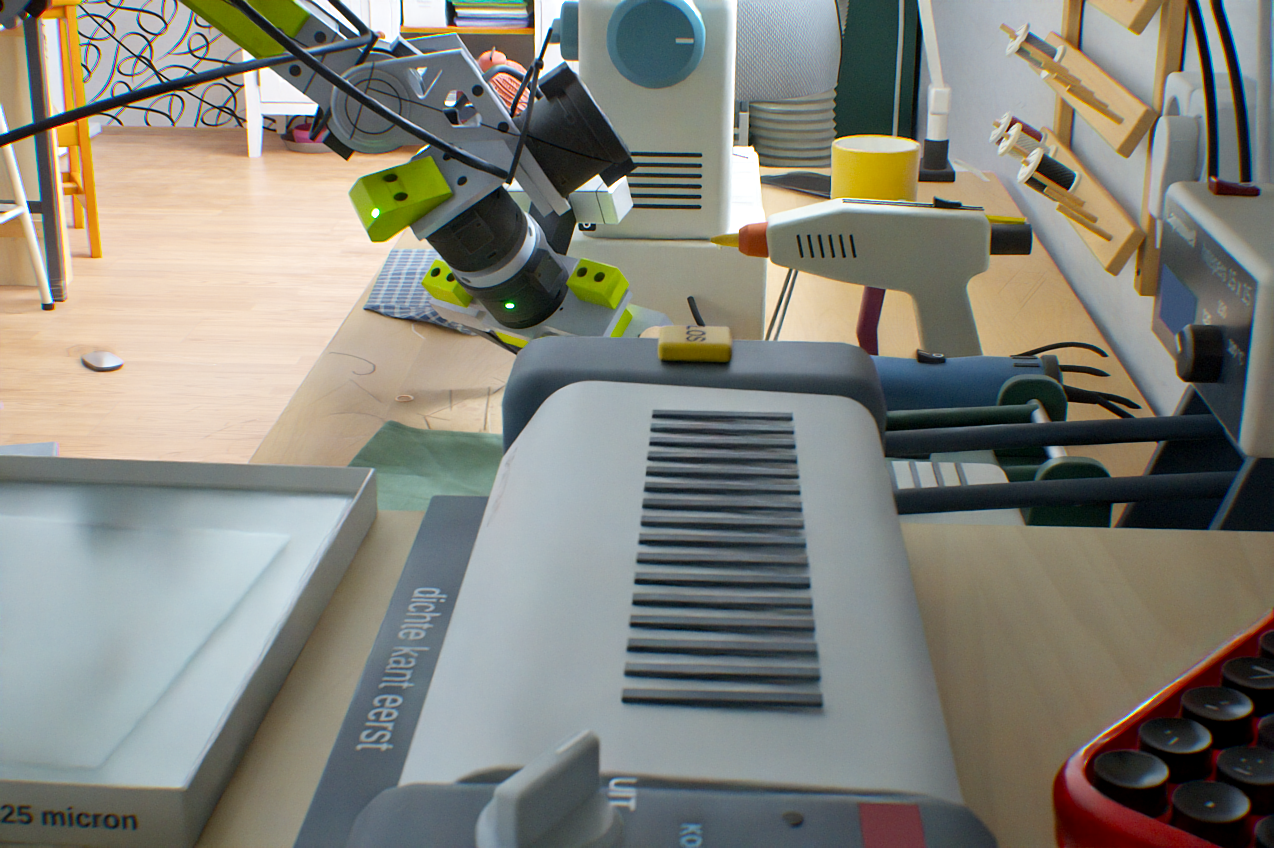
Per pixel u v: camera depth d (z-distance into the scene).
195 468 0.679
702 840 0.340
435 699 0.436
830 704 0.396
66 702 0.522
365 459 1.168
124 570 0.607
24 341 3.930
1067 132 1.681
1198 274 0.804
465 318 1.269
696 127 1.327
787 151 2.671
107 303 4.209
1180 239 0.836
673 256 1.355
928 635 0.590
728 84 1.319
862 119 2.971
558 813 0.333
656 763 0.369
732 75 1.320
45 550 0.622
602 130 1.110
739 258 1.353
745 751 0.375
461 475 1.150
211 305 4.201
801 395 0.589
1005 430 0.858
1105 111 1.329
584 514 0.488
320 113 1.141
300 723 0.532
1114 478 0.790
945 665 0.571
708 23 1.303
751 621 0.426
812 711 0.393
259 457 1.189
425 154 1.135
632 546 0.470
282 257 4.610
